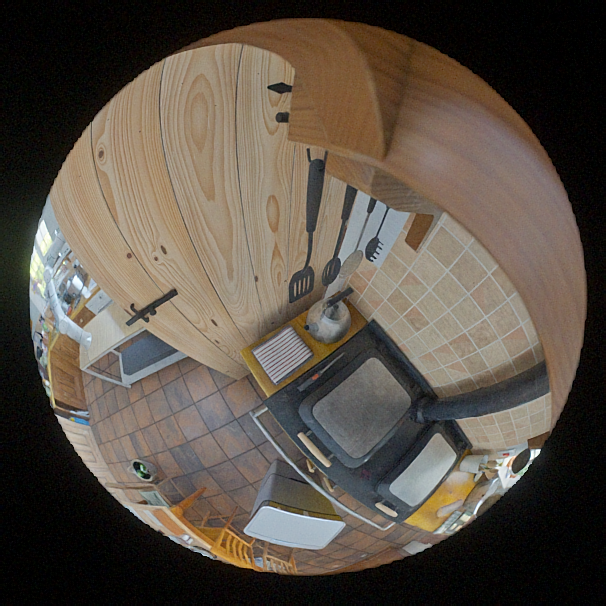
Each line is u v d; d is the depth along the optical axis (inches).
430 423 22.06
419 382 26.02
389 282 25.07
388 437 19.88
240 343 34.26
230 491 28.87
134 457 21.18
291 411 23.27
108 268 7.51
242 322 28.78
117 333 26.72
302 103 2.24
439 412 18.16
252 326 32.20
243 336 32.86
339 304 27.29
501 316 11.01
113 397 33.89
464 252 13.29
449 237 14.14
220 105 5.36
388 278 24.94
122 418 30.51
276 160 11.96
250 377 56.21
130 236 7.96
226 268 18.09
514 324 9.36
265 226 17.34
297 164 13.43
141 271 10.60
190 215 11.01
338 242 14.29
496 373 12.25
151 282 12.12
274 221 17.57
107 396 32.19
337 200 20.78
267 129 9.03
